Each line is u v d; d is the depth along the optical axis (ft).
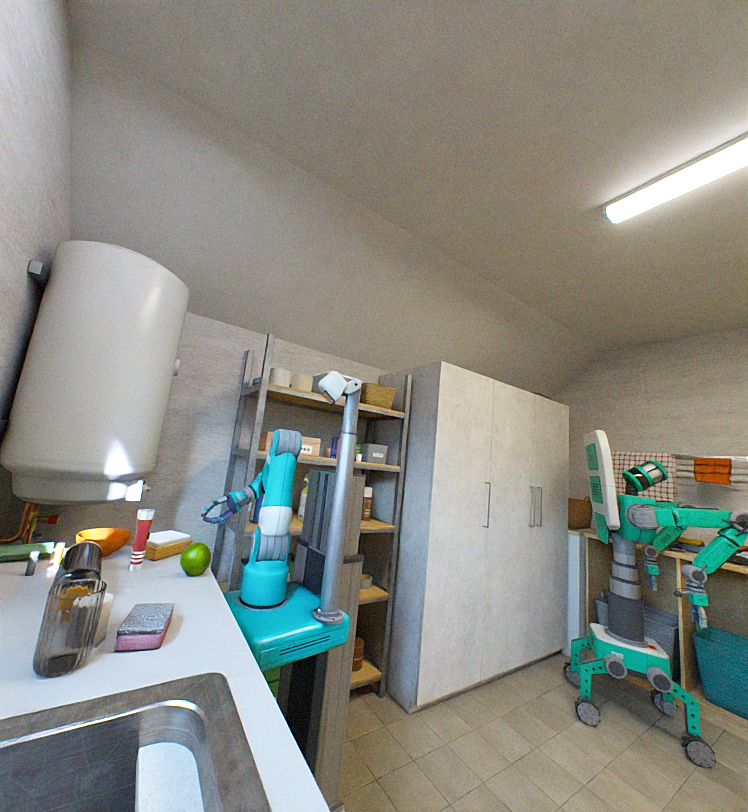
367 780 4.275
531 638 7.192
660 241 5.339
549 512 7.948
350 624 3.335
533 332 8.487
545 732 5.434
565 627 7.956
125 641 1.647
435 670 5.657
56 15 3.017
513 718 5.666
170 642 1.764
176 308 4.309
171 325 4.243
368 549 7.142
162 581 2.493
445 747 4.918
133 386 3.799
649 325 8.071
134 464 3.850
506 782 4.470
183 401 5.647
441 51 3.227
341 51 3.318
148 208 4.611
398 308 6.883
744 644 6.714
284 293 6.006
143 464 3.985
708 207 4.615
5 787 1.096
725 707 6.128
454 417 6.383
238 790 1.041
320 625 2.864
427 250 6.136
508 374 9.472
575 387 10.460
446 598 5.919
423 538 5.896
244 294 5.827
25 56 2.677
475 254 6.178
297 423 6.738
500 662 6.582
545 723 5.636
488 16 2.941
